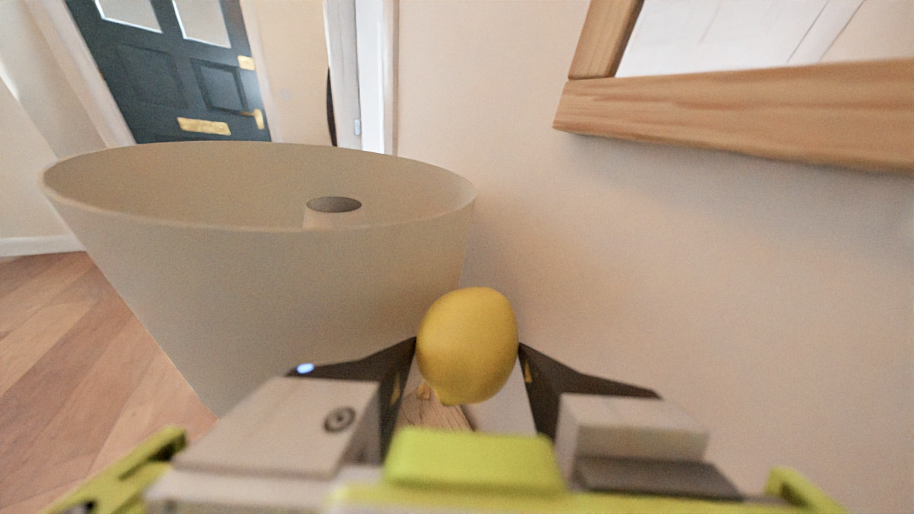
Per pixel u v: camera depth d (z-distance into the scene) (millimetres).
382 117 1378
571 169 170
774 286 99
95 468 762
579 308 180
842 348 88
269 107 2080
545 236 198
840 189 84
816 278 90
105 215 80
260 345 115
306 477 51
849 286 85
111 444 815
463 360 108
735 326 111
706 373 122
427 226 125
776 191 96
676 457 66
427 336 120
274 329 111
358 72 1229
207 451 54
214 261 89
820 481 96
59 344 1072
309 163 278
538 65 182
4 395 885
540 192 197
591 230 164
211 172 210
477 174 269
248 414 64
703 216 115
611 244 154
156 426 875
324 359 130
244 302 101
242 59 1875
